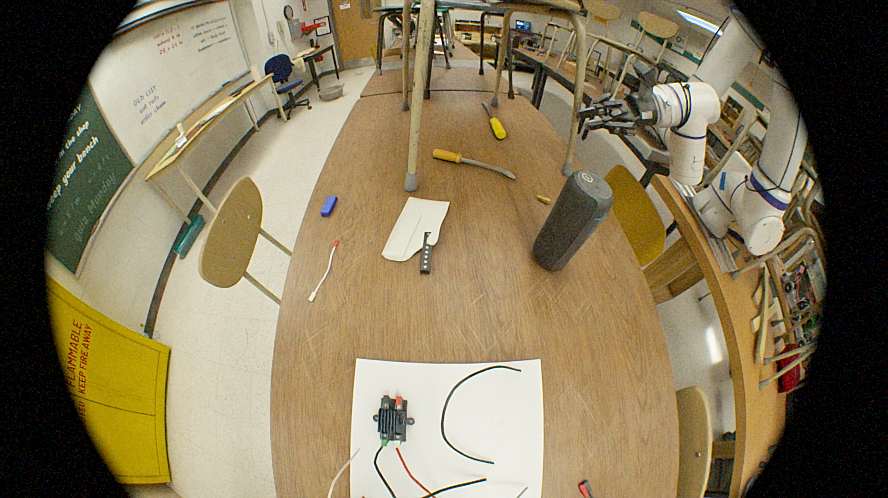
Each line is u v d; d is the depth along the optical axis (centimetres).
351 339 32.5
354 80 314.7
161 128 84.4
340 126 212.0
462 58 127.3
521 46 201.4
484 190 48.8
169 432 51.2
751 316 26.4
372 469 21.9
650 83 22.3
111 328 35.0
